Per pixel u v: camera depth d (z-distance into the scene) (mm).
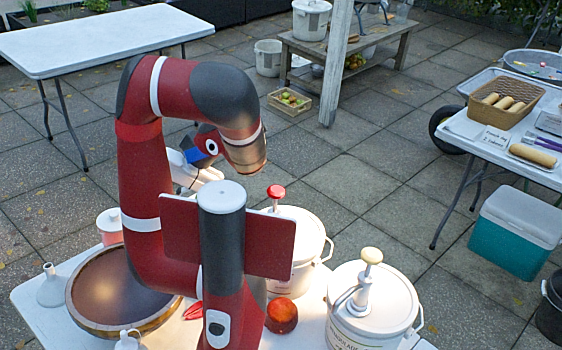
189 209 818
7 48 2627
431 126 3375
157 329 1263
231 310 887
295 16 3704
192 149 1234
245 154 967
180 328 1269
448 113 3241
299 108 3808
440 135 2213
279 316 1244
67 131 3343
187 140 1252
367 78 4363
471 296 2362
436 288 2388
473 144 2117
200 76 757
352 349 1146
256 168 1095
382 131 3608
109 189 2860
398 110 3895
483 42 5272
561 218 2363
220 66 769
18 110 3528
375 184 3060
